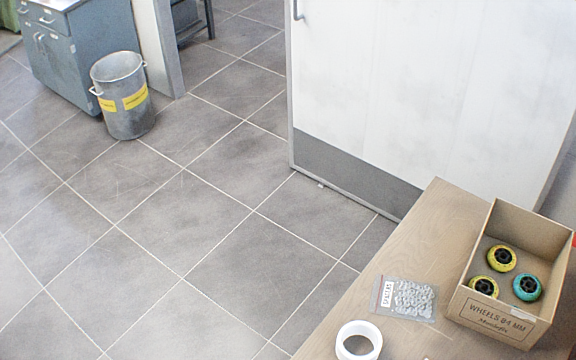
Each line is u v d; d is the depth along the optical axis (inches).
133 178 101.13
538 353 40.63
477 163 71.28
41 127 114.29
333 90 81.19
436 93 68.43
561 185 65.71
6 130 114.34
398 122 76.56
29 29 108.26
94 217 93.68
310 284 83.37
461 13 57.80
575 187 64.08
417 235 51.03
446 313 43.63
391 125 77.90
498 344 41.79
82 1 92.41
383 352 41.97
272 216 93.85
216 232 91.24
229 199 96.90
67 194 98.05
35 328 75.46
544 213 70.89
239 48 136.28
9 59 142.05
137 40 114.58
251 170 102.40
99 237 90.21
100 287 82.39
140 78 102.34
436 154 75.55
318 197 97.09
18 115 118.60
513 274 46.99
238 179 100.65
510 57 57.09
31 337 74.06
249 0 158.70
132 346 74.66
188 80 125.67
